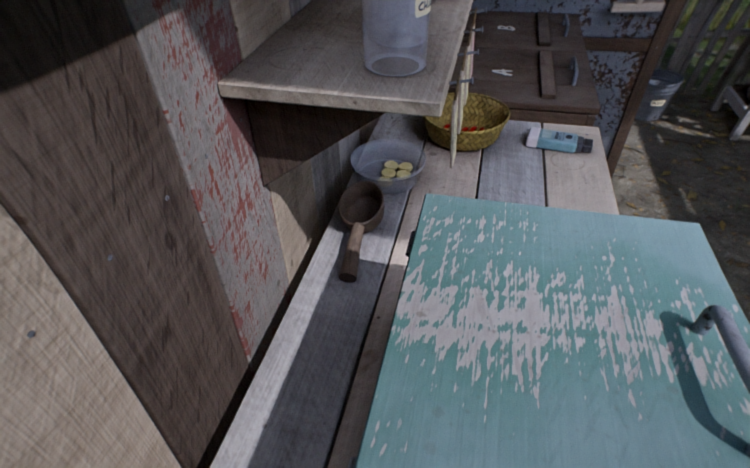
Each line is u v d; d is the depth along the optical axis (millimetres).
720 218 2360
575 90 1461
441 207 620
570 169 1179
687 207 2429
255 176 791
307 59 698
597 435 391
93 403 505
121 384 541
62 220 434
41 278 423
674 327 472
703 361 444
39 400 444
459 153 1243
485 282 519
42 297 427
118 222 499
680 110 3206
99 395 511
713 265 536
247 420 695
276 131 743
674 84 2935
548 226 589
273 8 777
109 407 528
